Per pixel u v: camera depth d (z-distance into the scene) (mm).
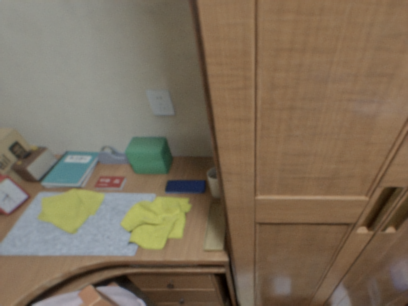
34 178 888
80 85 807
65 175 895
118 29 688
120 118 903
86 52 732
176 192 887
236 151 378
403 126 355
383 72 296
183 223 808
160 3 645
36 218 798
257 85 302
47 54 734
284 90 312
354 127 356
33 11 653
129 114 891
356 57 283
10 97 835
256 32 259
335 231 575
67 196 834
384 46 275
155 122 918
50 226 780
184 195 890
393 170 414
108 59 747
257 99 316
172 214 819
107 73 779
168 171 956
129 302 682
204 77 309
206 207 857
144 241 753
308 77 300
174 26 684
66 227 765
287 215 512
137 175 950
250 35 258
